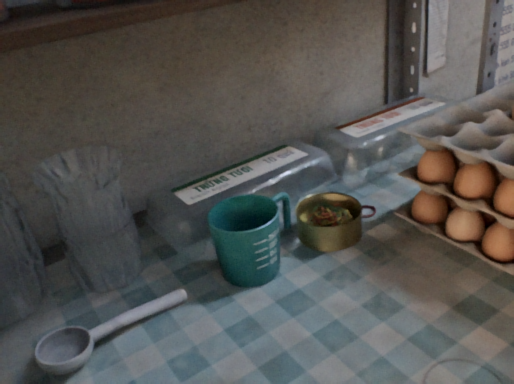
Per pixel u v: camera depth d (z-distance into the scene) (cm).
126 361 47.8
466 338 45.8
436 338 46.2
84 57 61.4
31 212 64.6
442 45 97.6
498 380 41.5
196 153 75.5
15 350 50.7
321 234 58.5
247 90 76.5
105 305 55.3
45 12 46.7
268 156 68.3
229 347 47.9
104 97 64.6
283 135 83.8
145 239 66.2
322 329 48.7
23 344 51.3
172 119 71.2
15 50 57.0
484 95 61.2
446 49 98.6
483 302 49.5
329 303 51.7
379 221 64.0
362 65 88.2
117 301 55.7
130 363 47.5
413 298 51.1
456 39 100.2
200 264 60.0
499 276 52.6
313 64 81.9
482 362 43.3
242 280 54.8
